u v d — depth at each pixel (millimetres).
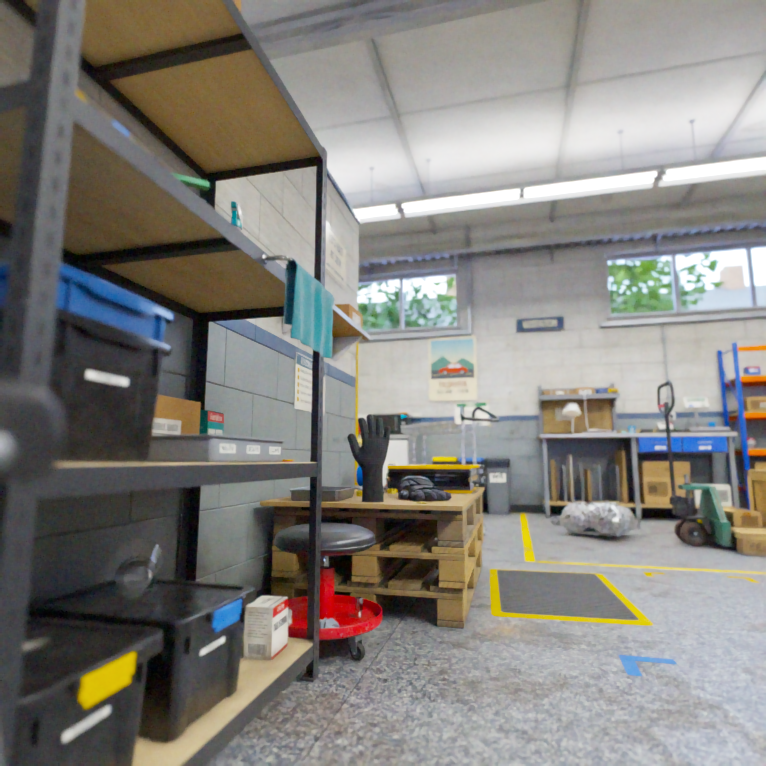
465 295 6702
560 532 4410
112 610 1015
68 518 1210
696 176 4720
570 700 1317
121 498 1375
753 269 5998
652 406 5950
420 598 2290
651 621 1968
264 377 2198
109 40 1228
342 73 4127
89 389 770
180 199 919
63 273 708
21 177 651
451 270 6902
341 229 3302
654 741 1126
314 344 1339
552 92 4335
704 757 1065
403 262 6913
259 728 1177
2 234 1058
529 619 1990
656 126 4773
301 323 1248
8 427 326
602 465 5998
